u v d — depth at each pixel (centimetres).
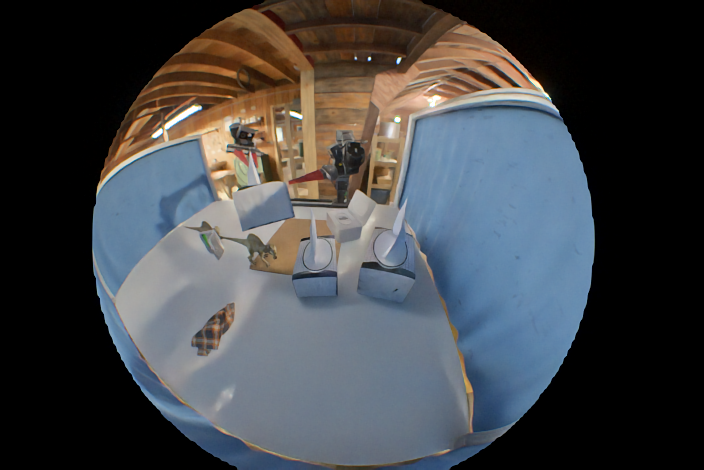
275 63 160.9
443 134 44.2
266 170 377.7
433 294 44.2
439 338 32.7
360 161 44.8
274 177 416.5
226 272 49.3
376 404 22.0
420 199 67.1
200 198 93.9
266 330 34.4
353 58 93.1
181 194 76.0
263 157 353.0
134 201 40.0
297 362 29.0
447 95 195.3
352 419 19.6
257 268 51.5
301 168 590.0
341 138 62.2
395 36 50.3
